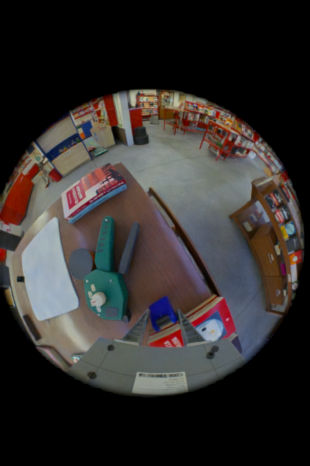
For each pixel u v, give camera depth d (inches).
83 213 9.55
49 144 26.31
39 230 9.72
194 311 6.94
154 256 8.59
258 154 55.81
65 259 8.66
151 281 8.10
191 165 57.40
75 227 9.49
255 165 69.17
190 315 6.79
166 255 8.58
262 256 32.81
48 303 7.19
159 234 9.04
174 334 5.53
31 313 6.51
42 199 56.62
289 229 13.00
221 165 59.47
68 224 9.63
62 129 22.80
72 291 7.70
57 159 42.02
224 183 53.54
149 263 8.46
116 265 8.47
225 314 5.64
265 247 29.73
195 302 7.51
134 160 59.32
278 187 12.61
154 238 8.96
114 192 9.89
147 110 75.51
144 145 65.84
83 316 7.25
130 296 7.82
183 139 70.82
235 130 27.64
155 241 8.89
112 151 65.17
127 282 8.11
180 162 58.11
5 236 10.11
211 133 76.43
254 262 40.11
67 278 8.01
